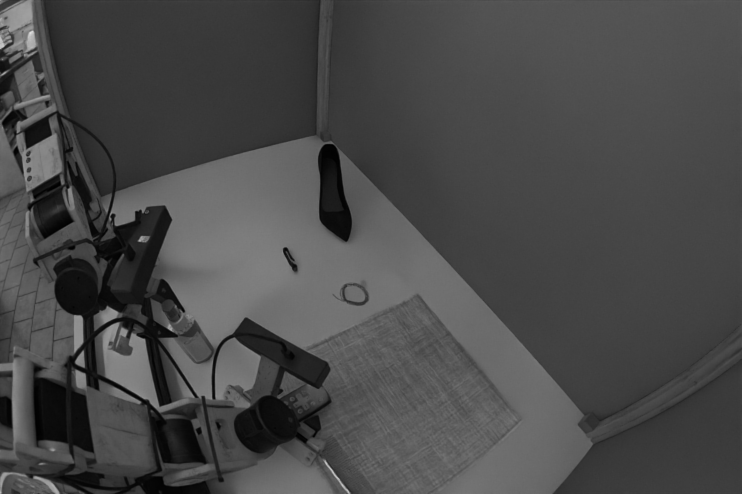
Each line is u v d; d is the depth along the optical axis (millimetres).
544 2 340
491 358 555
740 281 194
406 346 568
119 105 671
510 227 540
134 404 208
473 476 386
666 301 300
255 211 799
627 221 341
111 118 676
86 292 261
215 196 828
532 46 388
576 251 429
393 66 682
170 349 500
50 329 1087
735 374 164
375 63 735
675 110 242
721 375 194
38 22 380
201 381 468
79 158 649
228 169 924
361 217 819
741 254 192
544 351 527
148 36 612
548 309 502
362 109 854
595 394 426
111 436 156
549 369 522
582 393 454
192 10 637
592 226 394
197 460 223
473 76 506
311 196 862
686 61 207
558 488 347
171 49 671
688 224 259
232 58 786
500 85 465
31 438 85
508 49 426
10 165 1644
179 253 670
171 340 514
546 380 516
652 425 274
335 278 672
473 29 466
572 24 320
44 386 124
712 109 197
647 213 311
